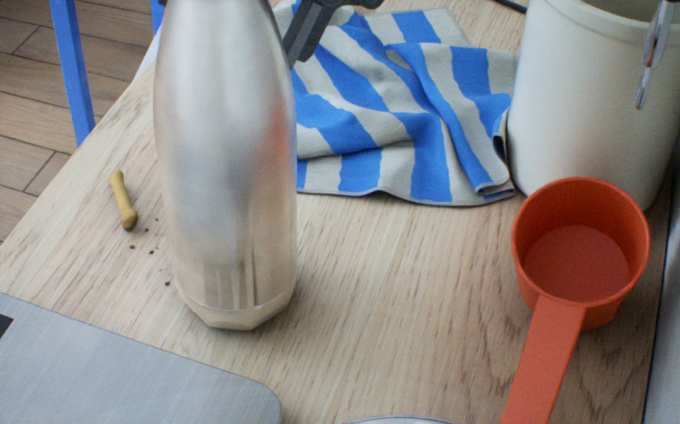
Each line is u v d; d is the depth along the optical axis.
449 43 0.737
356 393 0.501
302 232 0.587
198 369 0.487
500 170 0.620
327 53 0.713
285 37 0.455
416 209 0.604
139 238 0.581
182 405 0.470
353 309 0.544
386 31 0.747
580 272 0.547
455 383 0.507
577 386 0.505
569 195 0.529
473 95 0.681
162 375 0.483
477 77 0.693
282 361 0.516
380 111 0.672
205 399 0.473
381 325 0.536
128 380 0.480
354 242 0.582
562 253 0.555
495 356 0.520
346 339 0.528
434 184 0.618
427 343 0.527
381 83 0.683
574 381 0.508
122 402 0.470
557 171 0.578
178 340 0.524
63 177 0.619
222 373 0.485
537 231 0.551
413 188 0.613
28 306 0.513
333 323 0.536
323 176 0.622
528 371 0.472
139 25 2.251
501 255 0.576
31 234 0.581
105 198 0.606
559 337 0.477
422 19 0.763
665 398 0.447
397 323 0.537
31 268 0.560
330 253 0.575
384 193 0.614
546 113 0.559
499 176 0.616
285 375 0.509
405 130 0.635
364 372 0.512
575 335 0.475
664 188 0.624
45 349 0.492
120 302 0.543
